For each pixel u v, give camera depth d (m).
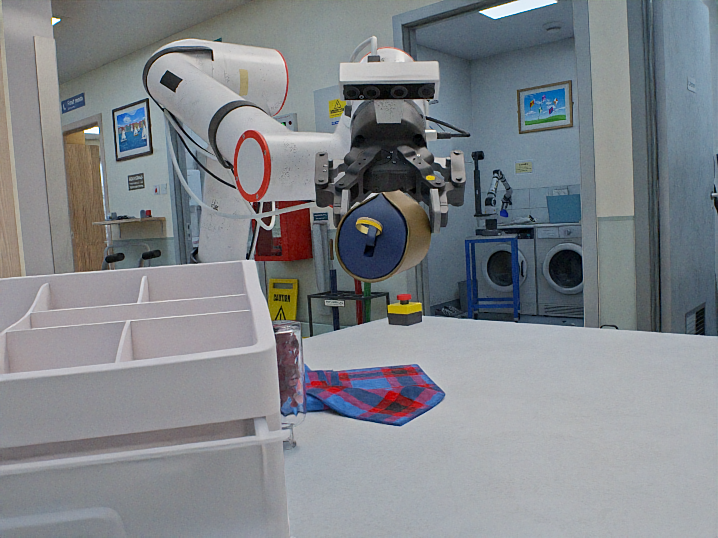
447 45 5.841
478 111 6.489
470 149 6.513
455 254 6.297
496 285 5.845
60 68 5.731
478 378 1.095
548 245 5.513
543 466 0.702
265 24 4.280
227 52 0.980
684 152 3.048
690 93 3.136
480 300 5.631
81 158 7.063
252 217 0.787
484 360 1.225
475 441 0.795
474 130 6.543
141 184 5.516
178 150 5.183
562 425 0.831
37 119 1.489
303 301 4.319
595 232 2.951
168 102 0.862
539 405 0.923
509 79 6.225
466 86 6.444
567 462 0.708
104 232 7.292
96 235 7.216
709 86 3.454
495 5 3.231
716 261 4.581
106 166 5.893
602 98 2.872
